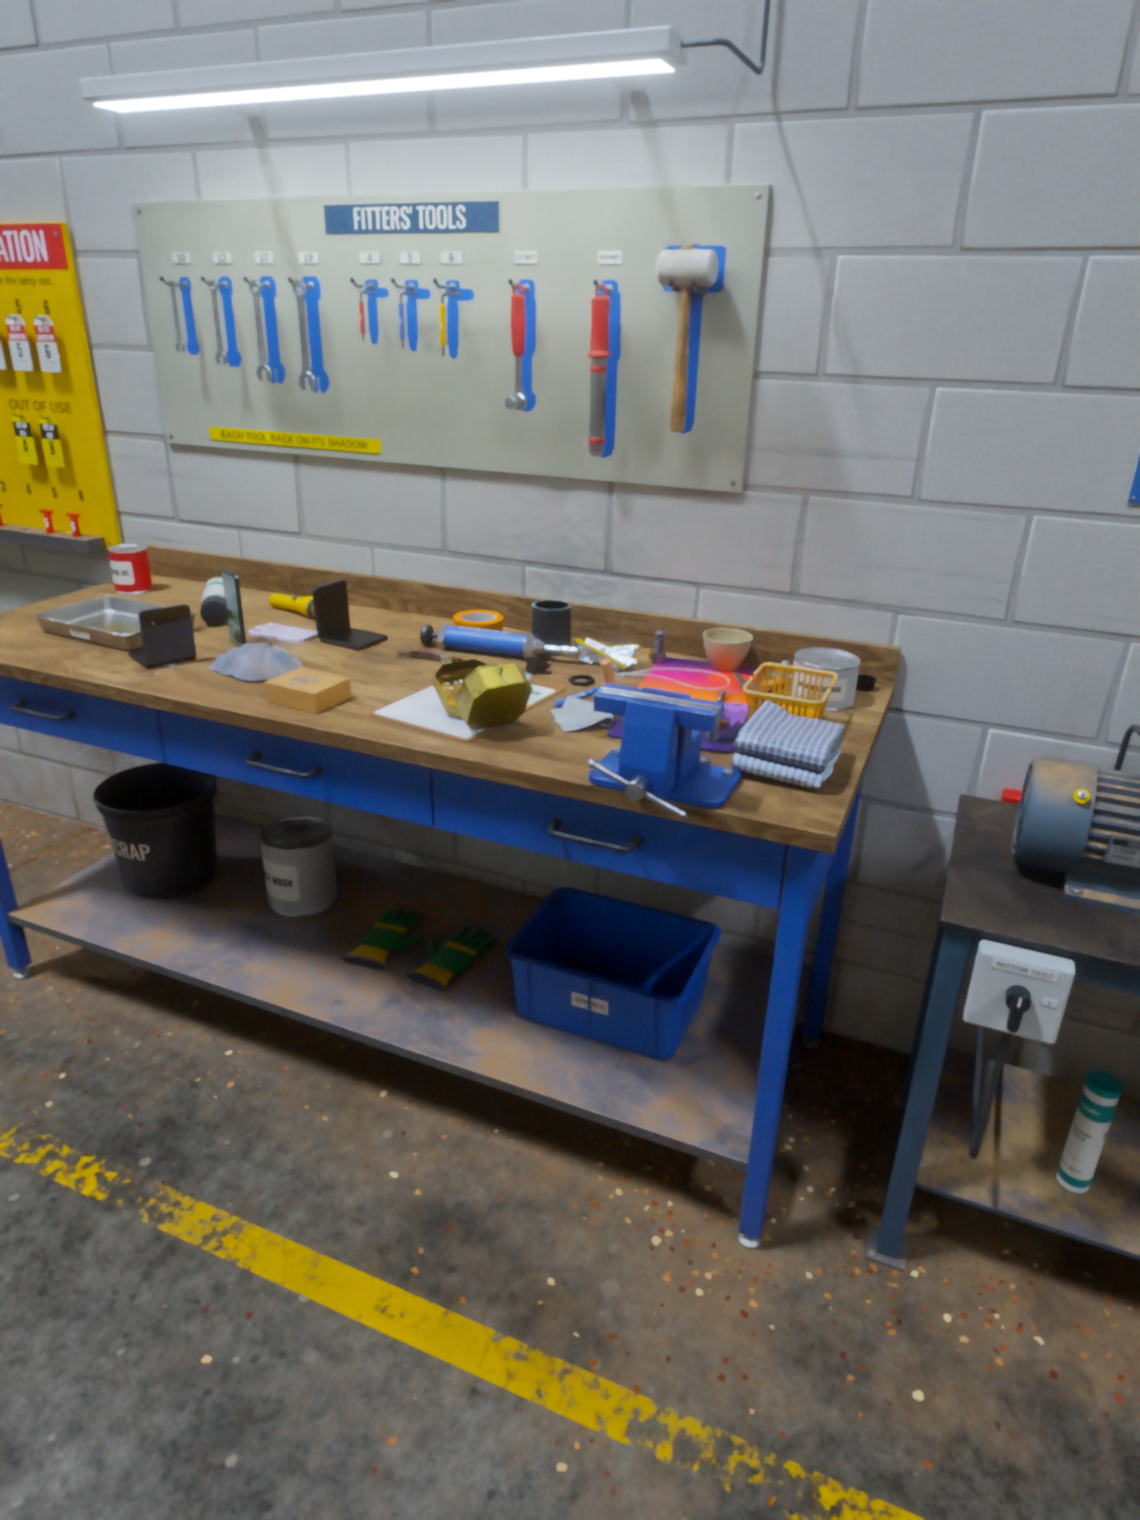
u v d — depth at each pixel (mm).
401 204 1998
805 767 1504
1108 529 1721
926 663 1935
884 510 1860
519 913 2436
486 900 2487
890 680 1957
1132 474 1676
